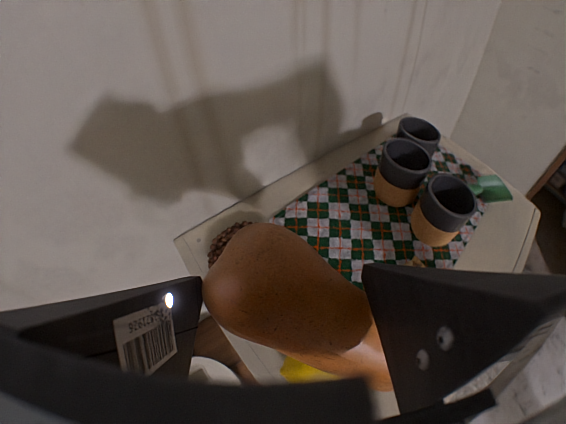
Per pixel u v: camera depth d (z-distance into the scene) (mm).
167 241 359
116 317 50
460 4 403
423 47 435
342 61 337
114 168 234
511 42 584
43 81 133
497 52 654
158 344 67
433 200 279
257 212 389
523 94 650
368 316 102
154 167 269
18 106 128
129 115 210
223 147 317
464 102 905
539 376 186
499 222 351
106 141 210
